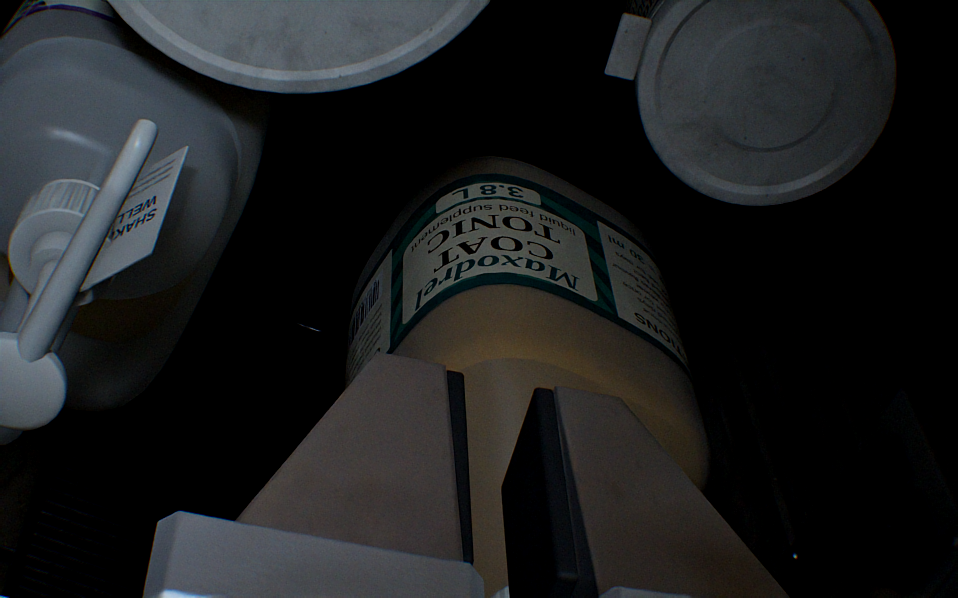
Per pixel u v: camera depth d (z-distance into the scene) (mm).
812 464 775
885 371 735
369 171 791
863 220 814
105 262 558
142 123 455
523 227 714
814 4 627
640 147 788
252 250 814
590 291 690
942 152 752
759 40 635
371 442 130
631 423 144
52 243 557
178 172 570
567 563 125
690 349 990
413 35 594
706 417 926
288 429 1800
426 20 591
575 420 142
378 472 126
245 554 106
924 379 696
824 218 863
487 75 765
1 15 739
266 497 118
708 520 131
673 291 834
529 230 714
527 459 144
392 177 793
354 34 593
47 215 559
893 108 822
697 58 640
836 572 623
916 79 805
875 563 563
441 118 777
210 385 1827
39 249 557
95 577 1897
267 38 593
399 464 128
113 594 1915
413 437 132
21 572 1899
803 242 880
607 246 746
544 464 137
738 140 659
